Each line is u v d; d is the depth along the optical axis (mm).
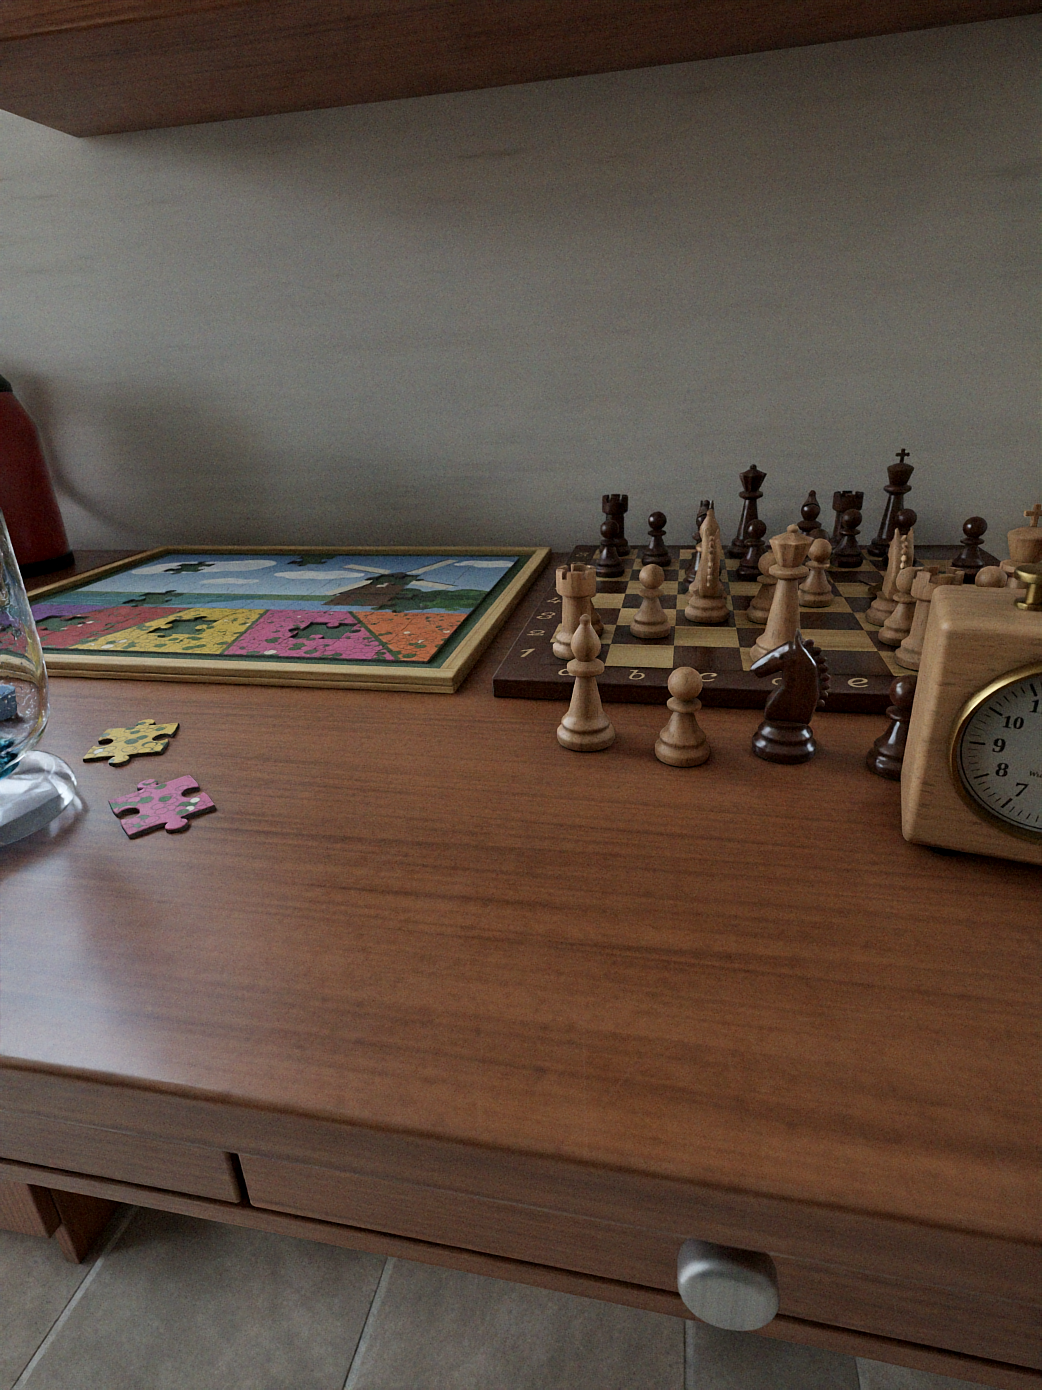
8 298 863
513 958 260
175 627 614
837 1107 204
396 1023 237
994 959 251
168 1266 882
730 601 587
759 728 386
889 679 435
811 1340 278
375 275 773
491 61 634
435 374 798
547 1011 238
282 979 256
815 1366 769
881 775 361
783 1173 188
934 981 243
